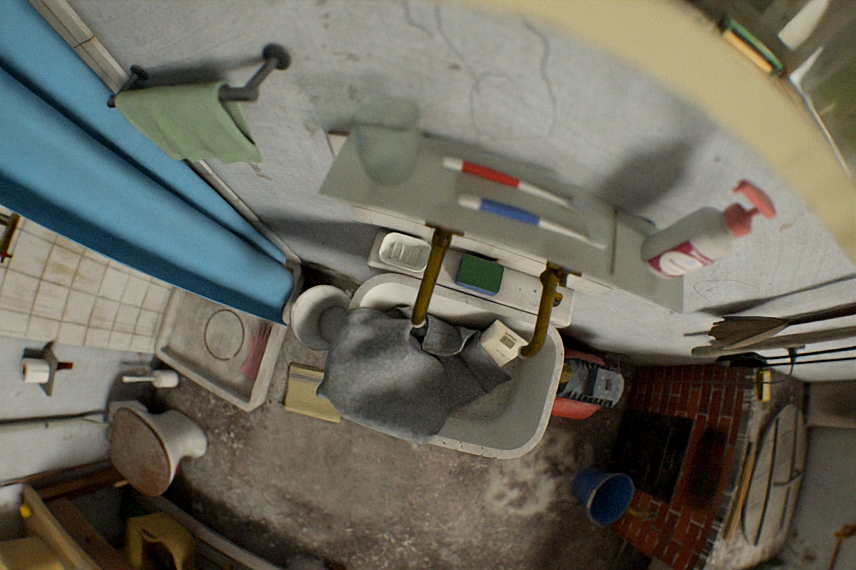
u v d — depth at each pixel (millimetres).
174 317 1359
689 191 243
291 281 1238
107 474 827
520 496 1207
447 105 290
